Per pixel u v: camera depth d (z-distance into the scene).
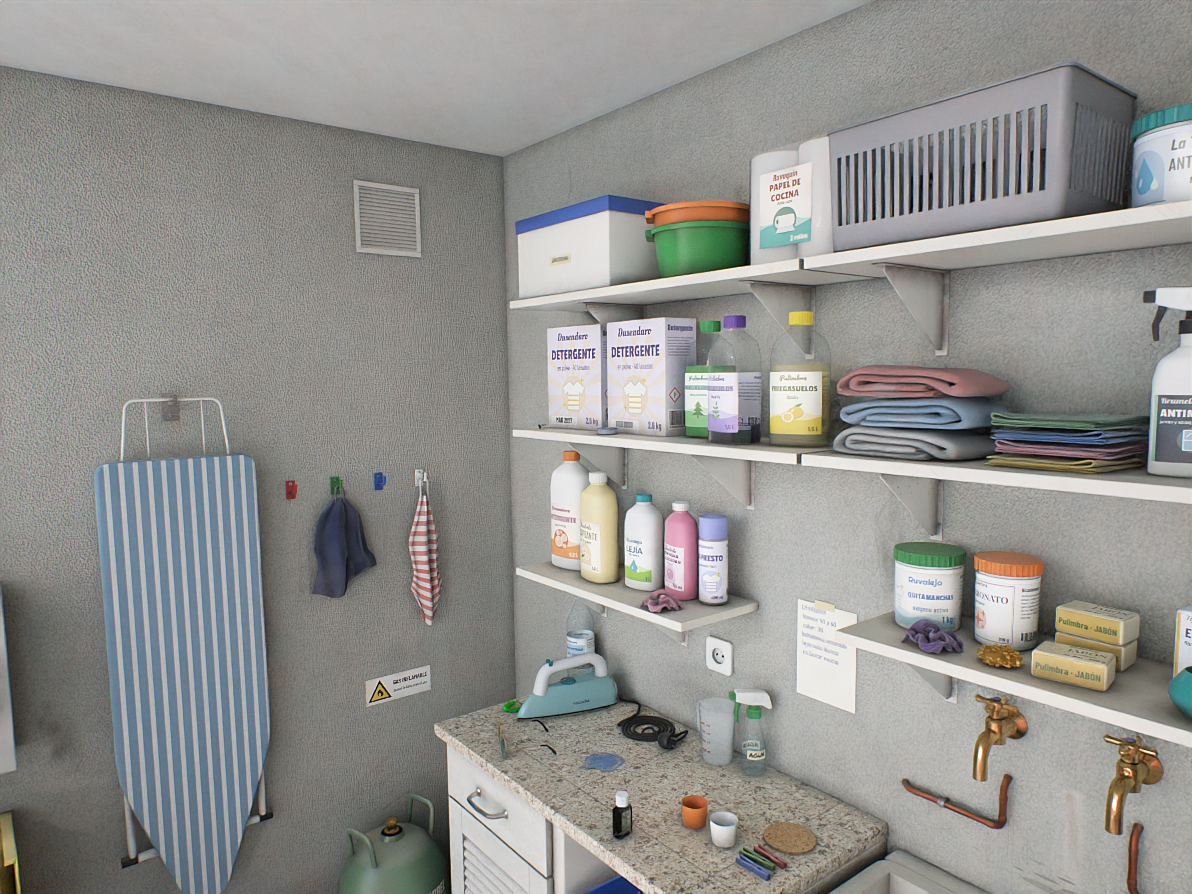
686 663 2.045
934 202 1.197
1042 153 1.294
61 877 1.942
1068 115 1.049
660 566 1.938
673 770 1.828
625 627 2.232
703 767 1.840
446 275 2.462
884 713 1.598
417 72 1.836
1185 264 1.153
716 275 1.535
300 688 2.271
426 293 2.425
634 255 1.846
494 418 2.602
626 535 1.962
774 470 1.775
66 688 1.921
